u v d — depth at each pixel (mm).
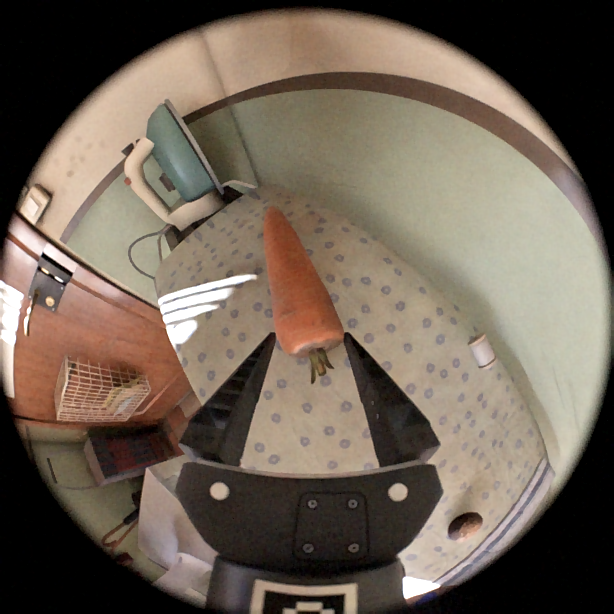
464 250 161
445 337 173
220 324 217
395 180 173
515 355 153
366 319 194
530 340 119
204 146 276
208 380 196
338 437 157
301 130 199
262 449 161
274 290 165
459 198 123
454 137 76
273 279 171
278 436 165
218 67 103
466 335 170
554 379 83
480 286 169
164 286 262
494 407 130
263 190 310
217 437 56
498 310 158
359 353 128
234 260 250
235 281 236
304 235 247
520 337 136
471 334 169
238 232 271
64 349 245
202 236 286
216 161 330
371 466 140
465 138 68
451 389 153
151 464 652
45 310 151
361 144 162
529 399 137
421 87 51
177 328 228
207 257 263
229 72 117
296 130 205
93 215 185
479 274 160
